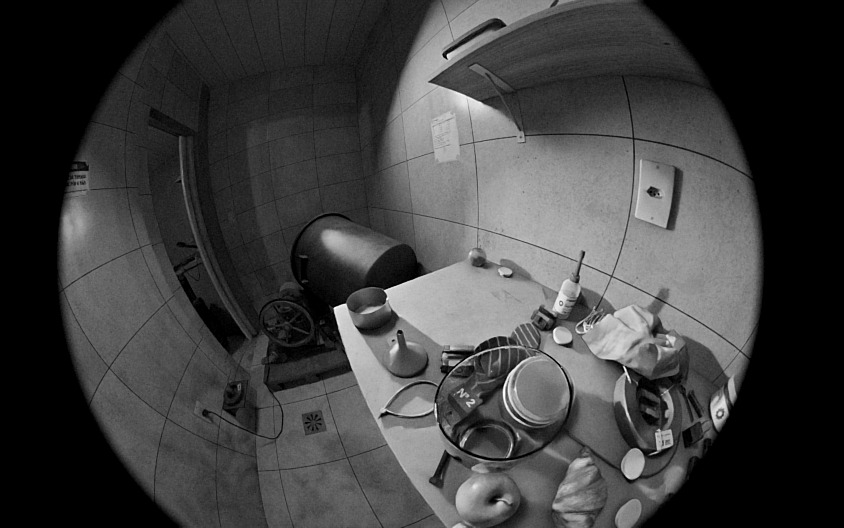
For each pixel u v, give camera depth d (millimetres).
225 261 933
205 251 705
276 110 774
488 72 172
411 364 224
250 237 1111
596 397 91
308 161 1177
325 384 846
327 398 750
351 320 349
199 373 269
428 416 158
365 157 1311
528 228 383
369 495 235
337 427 577
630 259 145
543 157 266
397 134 768
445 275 489
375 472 356
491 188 447
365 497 222
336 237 802
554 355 191
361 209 1620
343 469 348
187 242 1036
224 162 703
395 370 223
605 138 115
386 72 584
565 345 198
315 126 1055
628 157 90
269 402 610
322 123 1074
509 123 293
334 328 1158
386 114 780
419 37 284
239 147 738
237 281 1088
